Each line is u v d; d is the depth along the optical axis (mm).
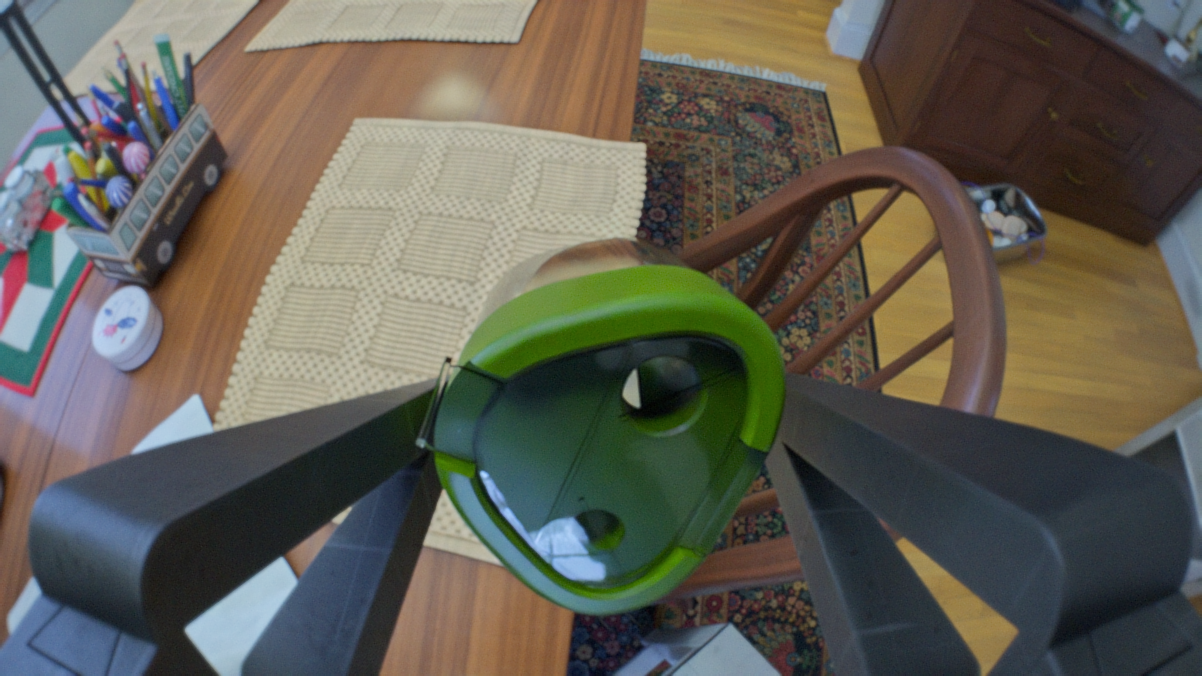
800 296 624
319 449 59
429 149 614
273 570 380
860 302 1455
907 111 1607
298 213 569
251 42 734
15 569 334
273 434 61
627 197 590
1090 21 1086
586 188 598
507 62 710
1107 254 1682
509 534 82
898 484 54
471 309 518
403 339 500
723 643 522
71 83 721
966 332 347
